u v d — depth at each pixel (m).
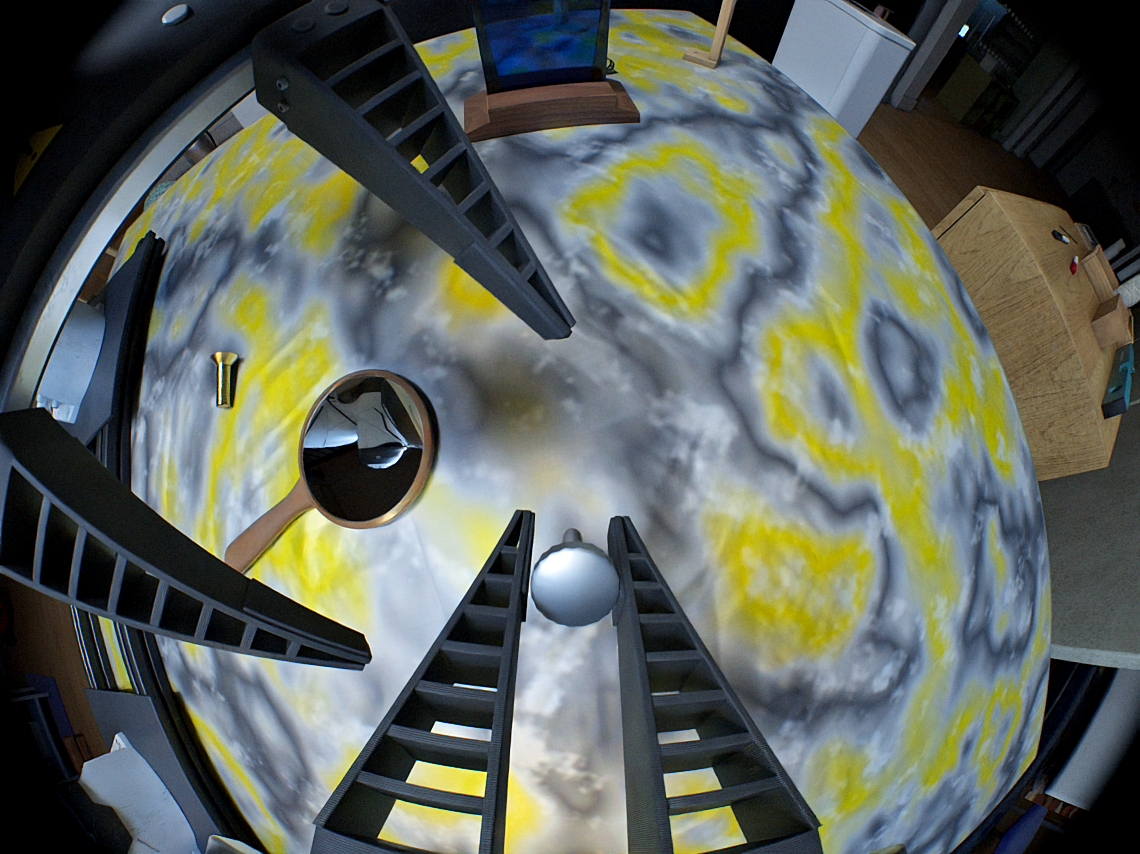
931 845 0.145
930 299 0.290
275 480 0.246
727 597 0.233
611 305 0.276
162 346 0.275
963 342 0.280
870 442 0.256
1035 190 1.688
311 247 0.293
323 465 0.239
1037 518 0.237
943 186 1.354
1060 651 0.193
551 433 0.255
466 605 0.069
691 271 0.284
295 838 0.166
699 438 0.255
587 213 0.296
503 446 0.253
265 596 0.055
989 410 0.264
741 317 0.276
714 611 0.231
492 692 0.053
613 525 0.098
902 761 0.190
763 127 0.337
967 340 0.281
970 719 0.191
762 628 0.228
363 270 0.285
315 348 0.269
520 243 0.070
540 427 0.256
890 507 0.244
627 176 0.307
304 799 0.183
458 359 0.266
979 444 0.256
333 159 0.056
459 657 0.061
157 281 0.300
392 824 0.185
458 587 0.234
